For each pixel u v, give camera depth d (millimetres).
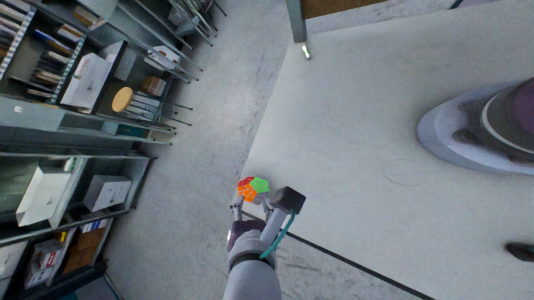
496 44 232
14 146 1293
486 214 200
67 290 1569
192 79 1977
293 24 339
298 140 334
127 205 1789
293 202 119
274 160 348
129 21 1692
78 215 1802
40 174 1374
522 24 225
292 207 116
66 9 1154
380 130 272
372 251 240
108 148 1854
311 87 349
